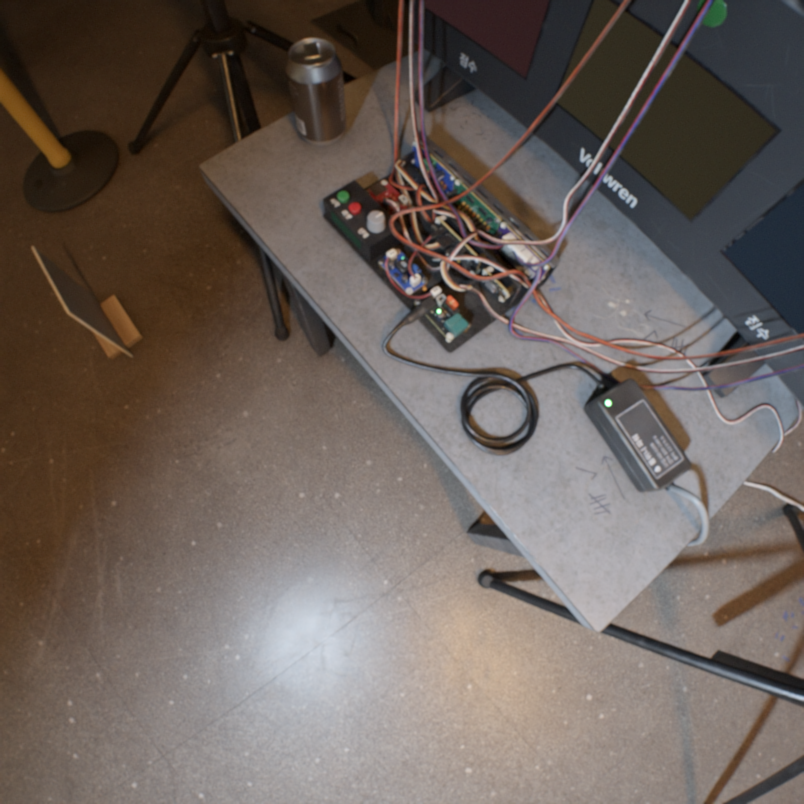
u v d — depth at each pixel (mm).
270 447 953
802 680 526
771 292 334
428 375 408
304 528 914
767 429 402
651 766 801
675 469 360
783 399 410
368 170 463
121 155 1140
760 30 215
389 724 825
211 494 927
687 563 906
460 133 478
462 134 478
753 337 378
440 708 834
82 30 1294
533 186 462
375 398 982
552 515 380
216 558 896
